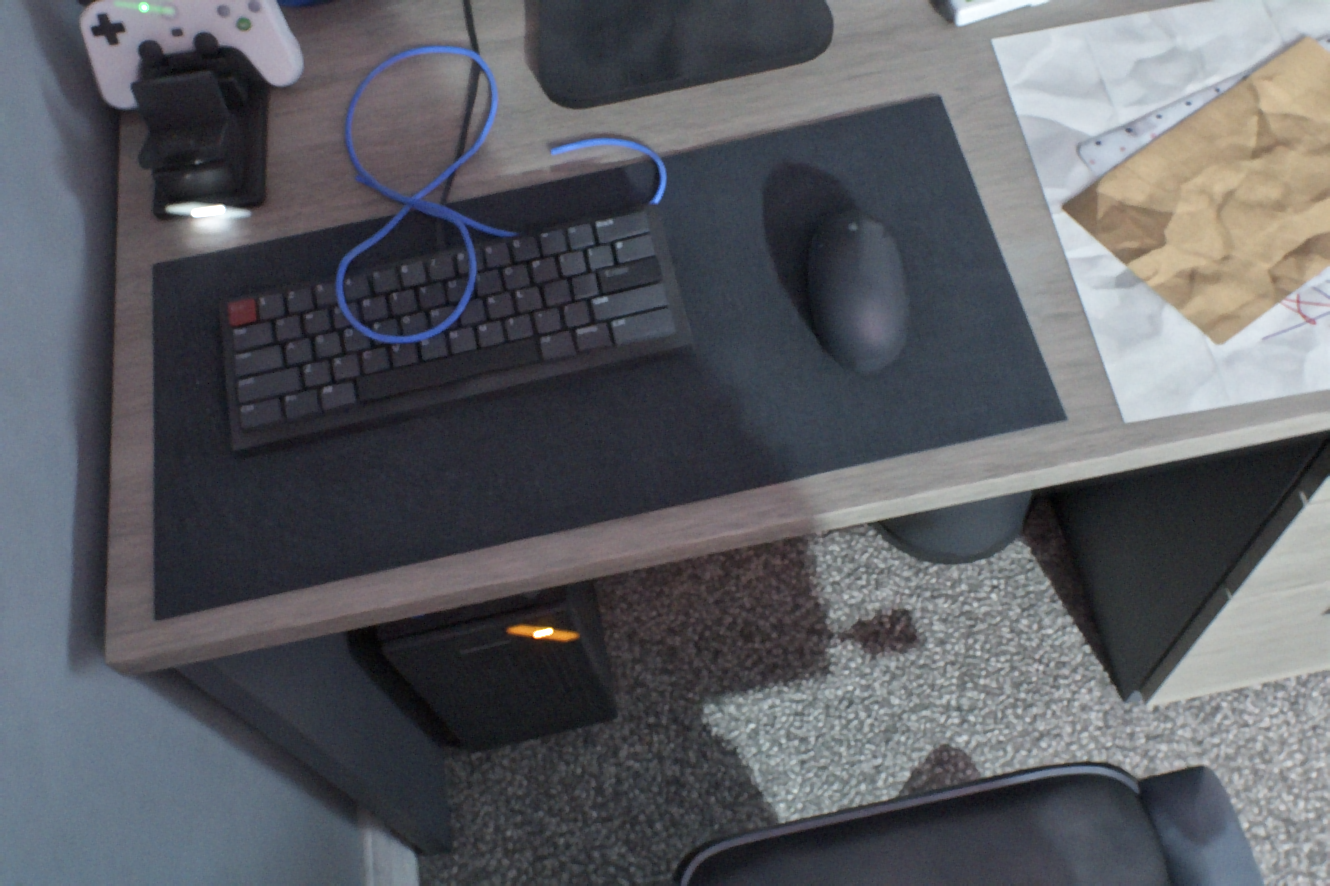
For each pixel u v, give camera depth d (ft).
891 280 2.668
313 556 2.613
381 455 2.708
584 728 4.889
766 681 4.909
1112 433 2.589
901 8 3.169
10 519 2.480
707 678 4.935
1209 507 3.635
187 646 2.560
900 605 5.001
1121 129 2.928
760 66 3.096
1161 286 2.726
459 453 2.693
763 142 3.005
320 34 3.309
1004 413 2.620
